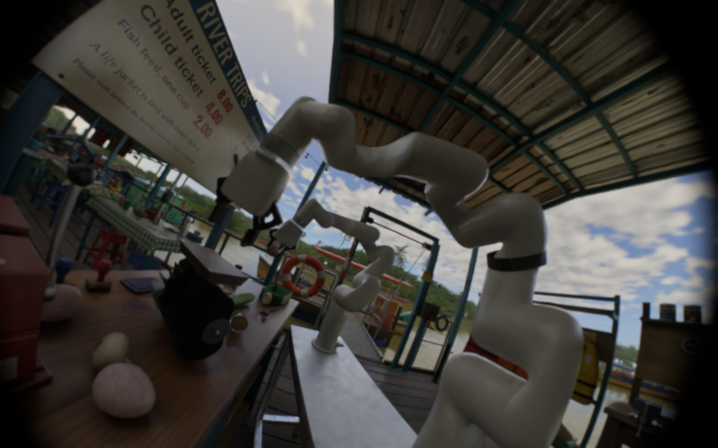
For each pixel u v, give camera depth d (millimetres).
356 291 637
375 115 1627
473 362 197
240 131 528
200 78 289
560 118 783
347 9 780
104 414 72
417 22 736
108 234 985
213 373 225
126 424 80
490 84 910
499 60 720
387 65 1132
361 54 1116
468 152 229
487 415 127
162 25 147
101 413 70
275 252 694
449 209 329
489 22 555
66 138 824
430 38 809
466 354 222
